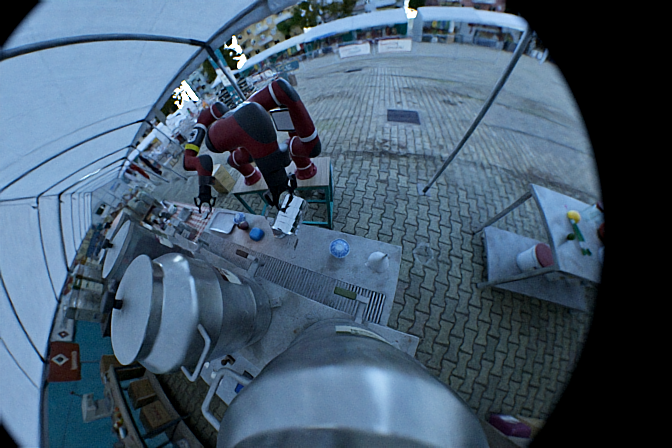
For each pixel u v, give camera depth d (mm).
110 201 8596
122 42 312
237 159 1052
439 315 842
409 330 919
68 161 1117
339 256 711
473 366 500
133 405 1014
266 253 966
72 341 1324
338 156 2137
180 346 175
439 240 1084
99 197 7771
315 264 806
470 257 864
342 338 156
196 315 205
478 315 651
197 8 317
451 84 1813
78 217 4205
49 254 1616
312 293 717
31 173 637
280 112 744
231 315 283
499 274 573
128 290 185
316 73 5552
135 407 994
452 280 893
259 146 316
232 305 297
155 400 1241
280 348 412
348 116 2571
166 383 1512
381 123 2110
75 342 1354
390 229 1371
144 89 881
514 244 546
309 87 4493
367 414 54
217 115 723
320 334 208
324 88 3917
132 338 143
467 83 1590
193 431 1045
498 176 870
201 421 1103
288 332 428
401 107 2111
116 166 4271
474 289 750
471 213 979
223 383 603
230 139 309
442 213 1155
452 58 2378
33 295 861
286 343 413
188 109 11541
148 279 185
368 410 56
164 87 1049
